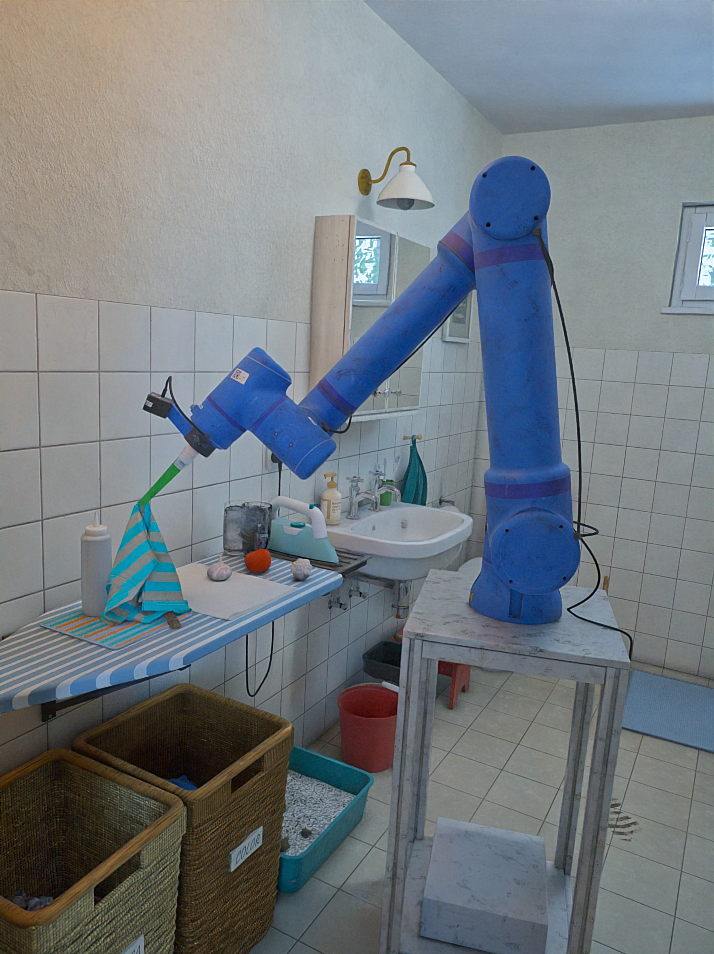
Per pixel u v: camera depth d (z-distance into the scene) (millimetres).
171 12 1562
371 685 2609
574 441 3502
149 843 1294
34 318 1369
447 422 3344
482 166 3288
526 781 2449
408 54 2525
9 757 1460
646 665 3457
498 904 1557
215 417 1334
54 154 1362
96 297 1494
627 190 3238
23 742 1485
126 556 1373
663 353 3255
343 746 2477
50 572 1485
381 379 1458
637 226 3239
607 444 3428
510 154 3467
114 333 1544
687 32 2303
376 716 2609
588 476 3492
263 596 1562
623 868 2053
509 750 2637
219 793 1466
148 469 1690
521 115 3179
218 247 1801
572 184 3349
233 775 1487
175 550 1813
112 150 1477
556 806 2321
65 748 1587
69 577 1530
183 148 1650
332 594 2585
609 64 2584
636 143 3195
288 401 1356
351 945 1733
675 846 2161
